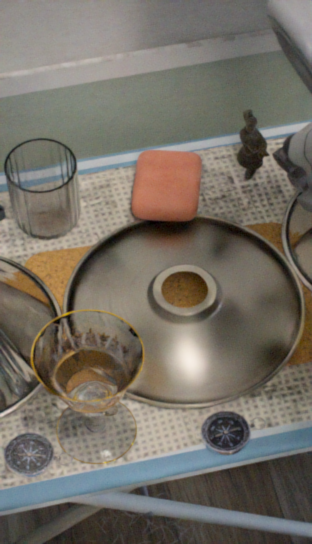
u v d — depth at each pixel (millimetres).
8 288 1230
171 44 1367
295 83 1472
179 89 1436
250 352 1274
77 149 1492
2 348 1223
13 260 1347
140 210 1338
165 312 1268
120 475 1231
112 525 2106
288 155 1130
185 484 2141
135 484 1236
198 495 2131
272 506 2122
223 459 1241
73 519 1709
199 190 1360
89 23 1312
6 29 1293
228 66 1420
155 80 1413
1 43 1309
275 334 1288
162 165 1370
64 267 1338
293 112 1520
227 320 1277
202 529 2102
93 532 2100
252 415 1260
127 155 1414
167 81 1419
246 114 1319
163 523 2107
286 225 1360
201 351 1266
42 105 1409
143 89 1422
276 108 1506
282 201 1384
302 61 688
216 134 1525
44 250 1353
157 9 1315
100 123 1459
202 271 1287
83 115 1439
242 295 1294
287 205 1370
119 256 1329
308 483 2141
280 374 1282
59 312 1304
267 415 1260
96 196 1386
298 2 682
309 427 1255
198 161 1380
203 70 1416
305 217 1325
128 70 1378
